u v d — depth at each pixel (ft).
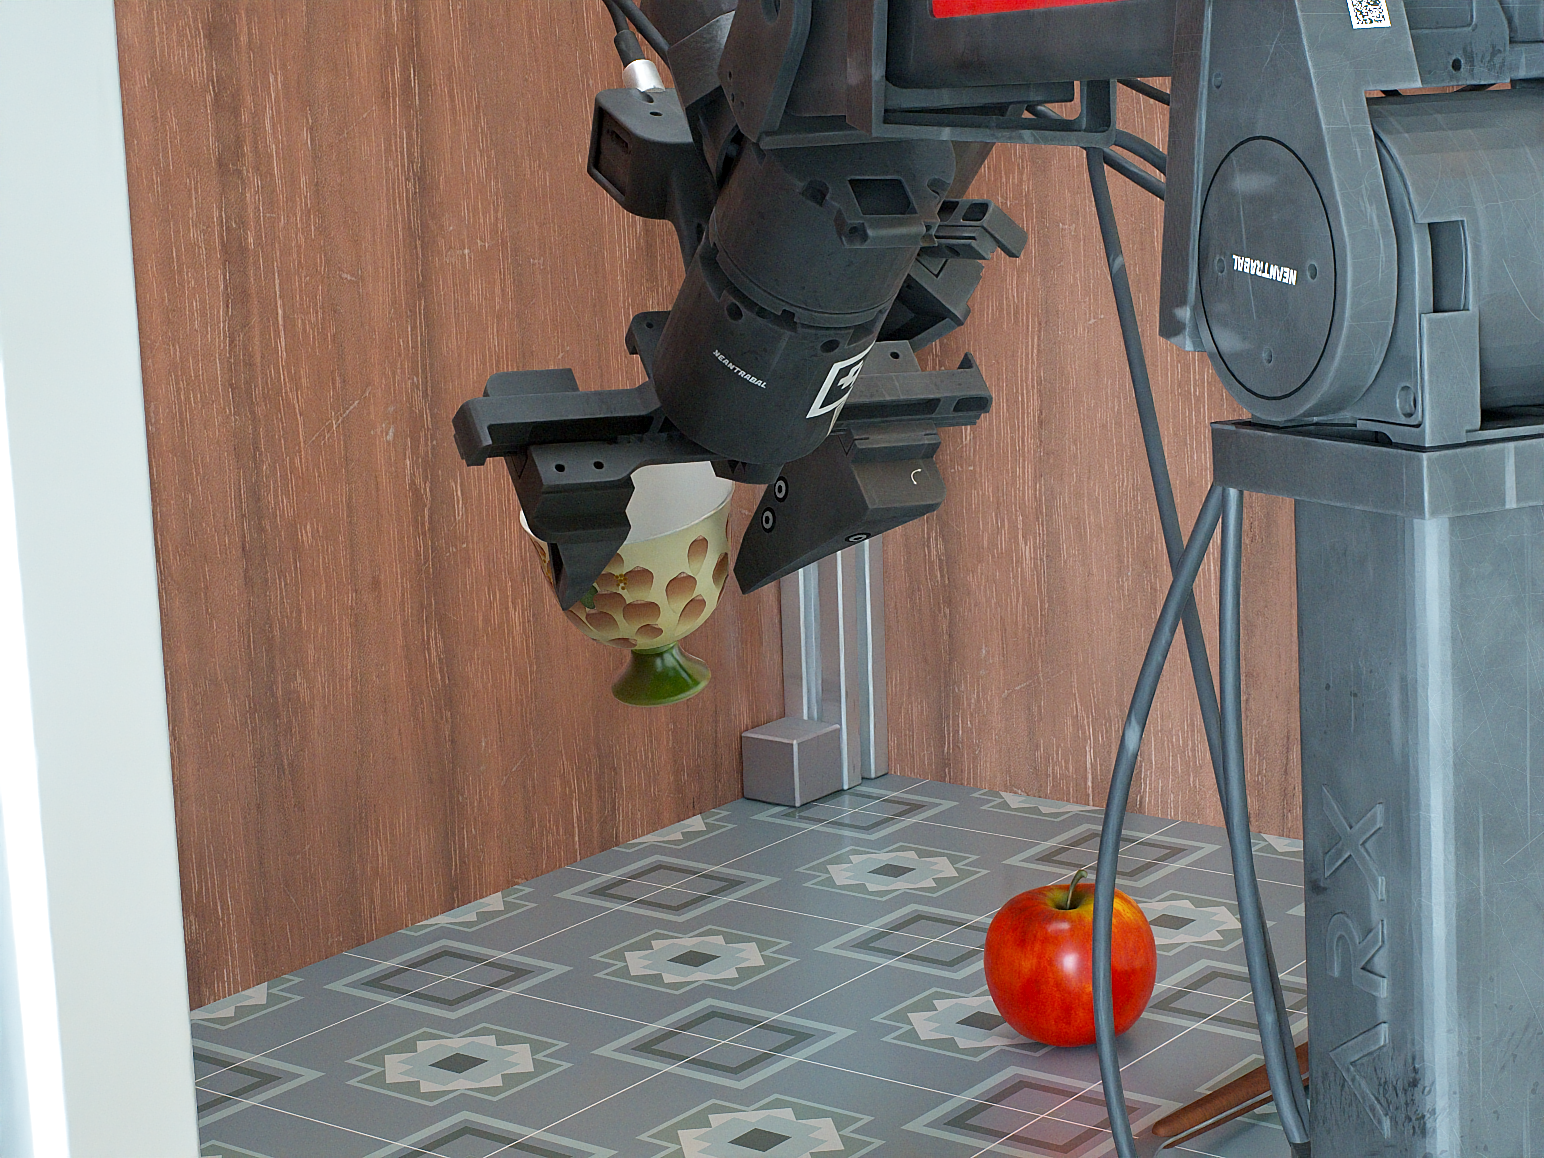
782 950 4.527
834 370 2.887
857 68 2.476
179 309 4.215
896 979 4.384
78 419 0.710
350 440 4.499
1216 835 5.019
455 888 4.772
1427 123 1.844
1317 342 1.832
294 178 4.362
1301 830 4.974
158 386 4.198
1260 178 1.871
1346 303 1.798
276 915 4.471
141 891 0.739
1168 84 4.876
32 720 0.708
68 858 0.720
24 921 0.716
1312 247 1.825
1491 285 1.824
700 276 2.871
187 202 4.208
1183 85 1.938
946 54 2.372
